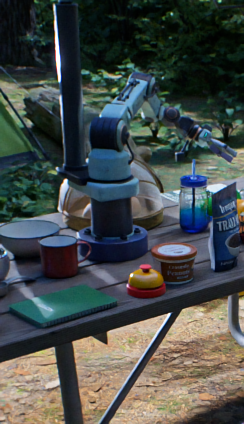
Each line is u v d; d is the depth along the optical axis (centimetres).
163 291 196.4
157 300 193.5
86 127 566.9
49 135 695.3
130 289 195.1
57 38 206.0
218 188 278.3
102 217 214.7
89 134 208.3
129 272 209.2
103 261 216.3
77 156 216.7
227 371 330.4
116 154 209.0
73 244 202.8
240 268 213.0
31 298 193.3
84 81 977.9
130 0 1002.8
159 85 959.9
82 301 189.0
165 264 200.2
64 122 213.7
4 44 1065.3
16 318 183.1
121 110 212.4
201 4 1131.4
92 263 214.6
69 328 180.2
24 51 1073.2
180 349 347.7
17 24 1061.7
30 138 700.7
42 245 201.6
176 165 626.1
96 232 217.3
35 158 631.0
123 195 212.4
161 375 326.7
